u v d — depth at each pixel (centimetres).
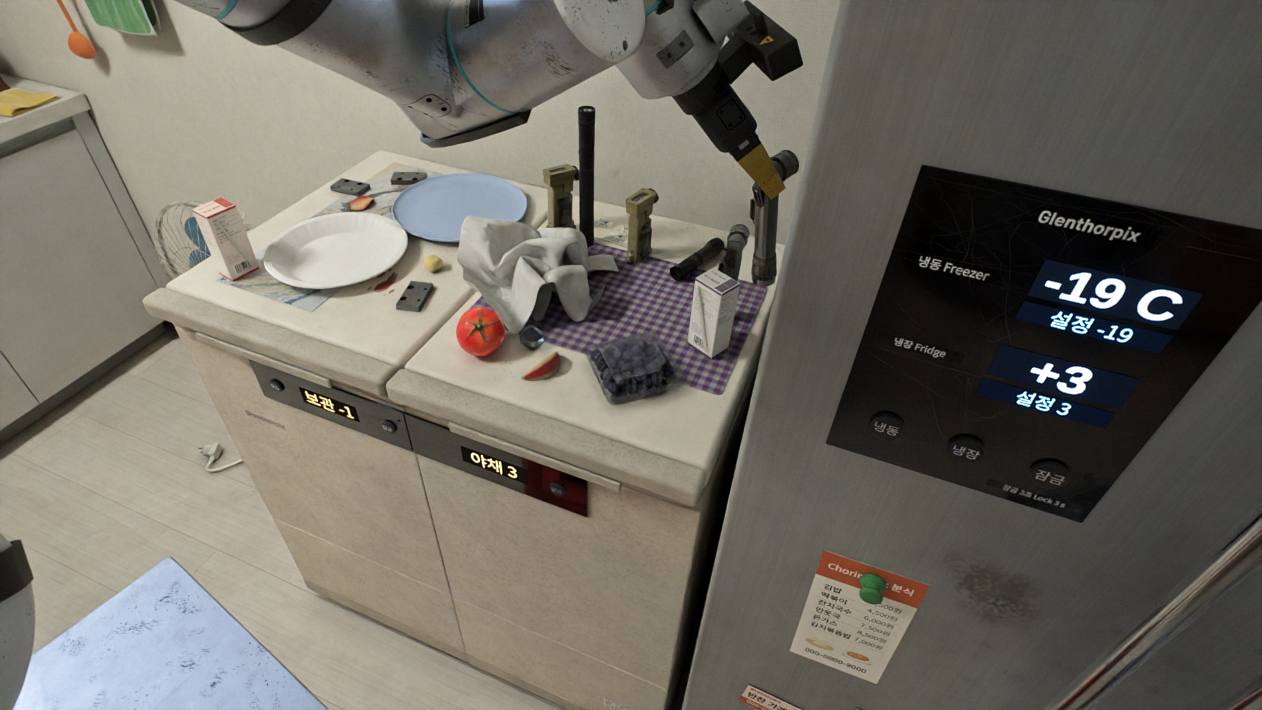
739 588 77.8
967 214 42.8
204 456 203.1
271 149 174.6
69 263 200.2
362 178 138.3
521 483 100.5
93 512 187.4
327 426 114.1
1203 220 38.0
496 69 51.0
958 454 53.6
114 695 60.8
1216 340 41.5
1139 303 41.9
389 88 51.8
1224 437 45.2
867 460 58.6
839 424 57.1
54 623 163.8
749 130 62.8
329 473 124.7
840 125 42.7
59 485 193.8
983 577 61.5
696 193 134.7
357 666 158.3
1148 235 39.5
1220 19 32.9
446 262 116.7
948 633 68.2
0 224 181.3
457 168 143.0
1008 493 54.6
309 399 110.1
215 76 166.7
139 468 199.1
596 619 118.3
